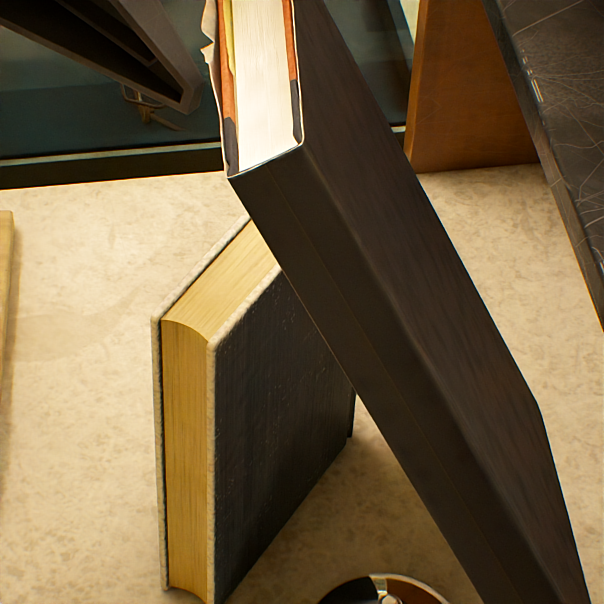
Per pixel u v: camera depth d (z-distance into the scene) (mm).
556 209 1025
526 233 1011
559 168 702
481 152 1035
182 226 1006
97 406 917
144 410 917
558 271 992
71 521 869
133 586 845
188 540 809
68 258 986
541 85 731
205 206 1017
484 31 966
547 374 942
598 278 665
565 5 767
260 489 814
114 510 874
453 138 1023
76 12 516
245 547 831
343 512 878
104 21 515
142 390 925
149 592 843
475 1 950
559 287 984
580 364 947
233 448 758
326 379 830
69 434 905
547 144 714
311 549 863
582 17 762
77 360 937
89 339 947
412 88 1005
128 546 860
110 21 515
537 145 728
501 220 1017
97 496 879
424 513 879
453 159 1036
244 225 735
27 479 885
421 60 975
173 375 725
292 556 860
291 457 834
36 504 875
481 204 1025
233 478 774
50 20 523
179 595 843
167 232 1002
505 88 1000
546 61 742
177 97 517
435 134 1018
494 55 980
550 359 949
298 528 871
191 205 1017
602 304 663
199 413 734
